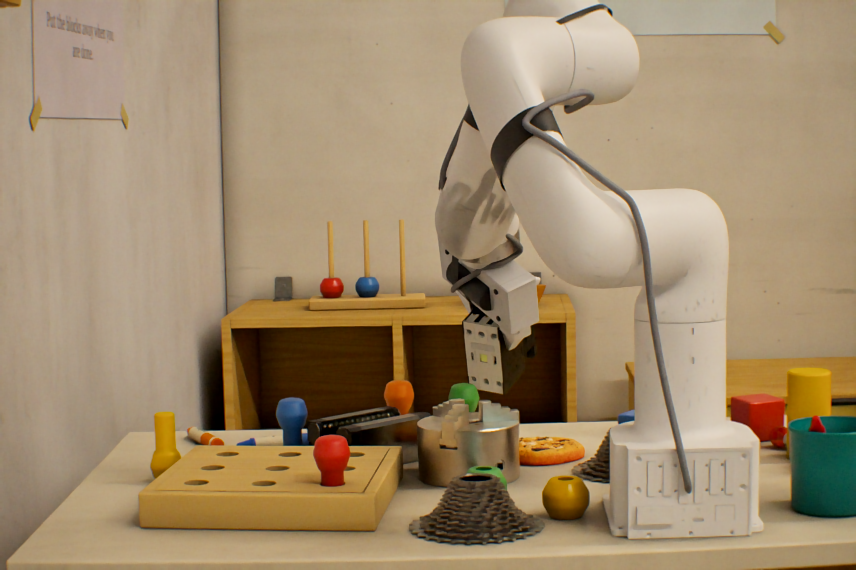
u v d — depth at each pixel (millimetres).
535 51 1327
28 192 1647
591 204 1233
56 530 1319
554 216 1240
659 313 1284
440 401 2843
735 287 2810
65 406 1776
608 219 1231
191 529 1322
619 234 1232
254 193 2831
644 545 1238
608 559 1224
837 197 2786
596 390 2839
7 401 1560
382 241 2829
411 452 1581
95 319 1922
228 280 2848
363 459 1449
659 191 1283
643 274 1258
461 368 2836
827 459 1293
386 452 1479
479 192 1498
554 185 1244
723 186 2793
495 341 1671
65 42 1788
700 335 1280
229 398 2560
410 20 2788
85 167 1884
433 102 2801
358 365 2843
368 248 2664
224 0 2799
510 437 1477
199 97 2622
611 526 1282
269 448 1509
